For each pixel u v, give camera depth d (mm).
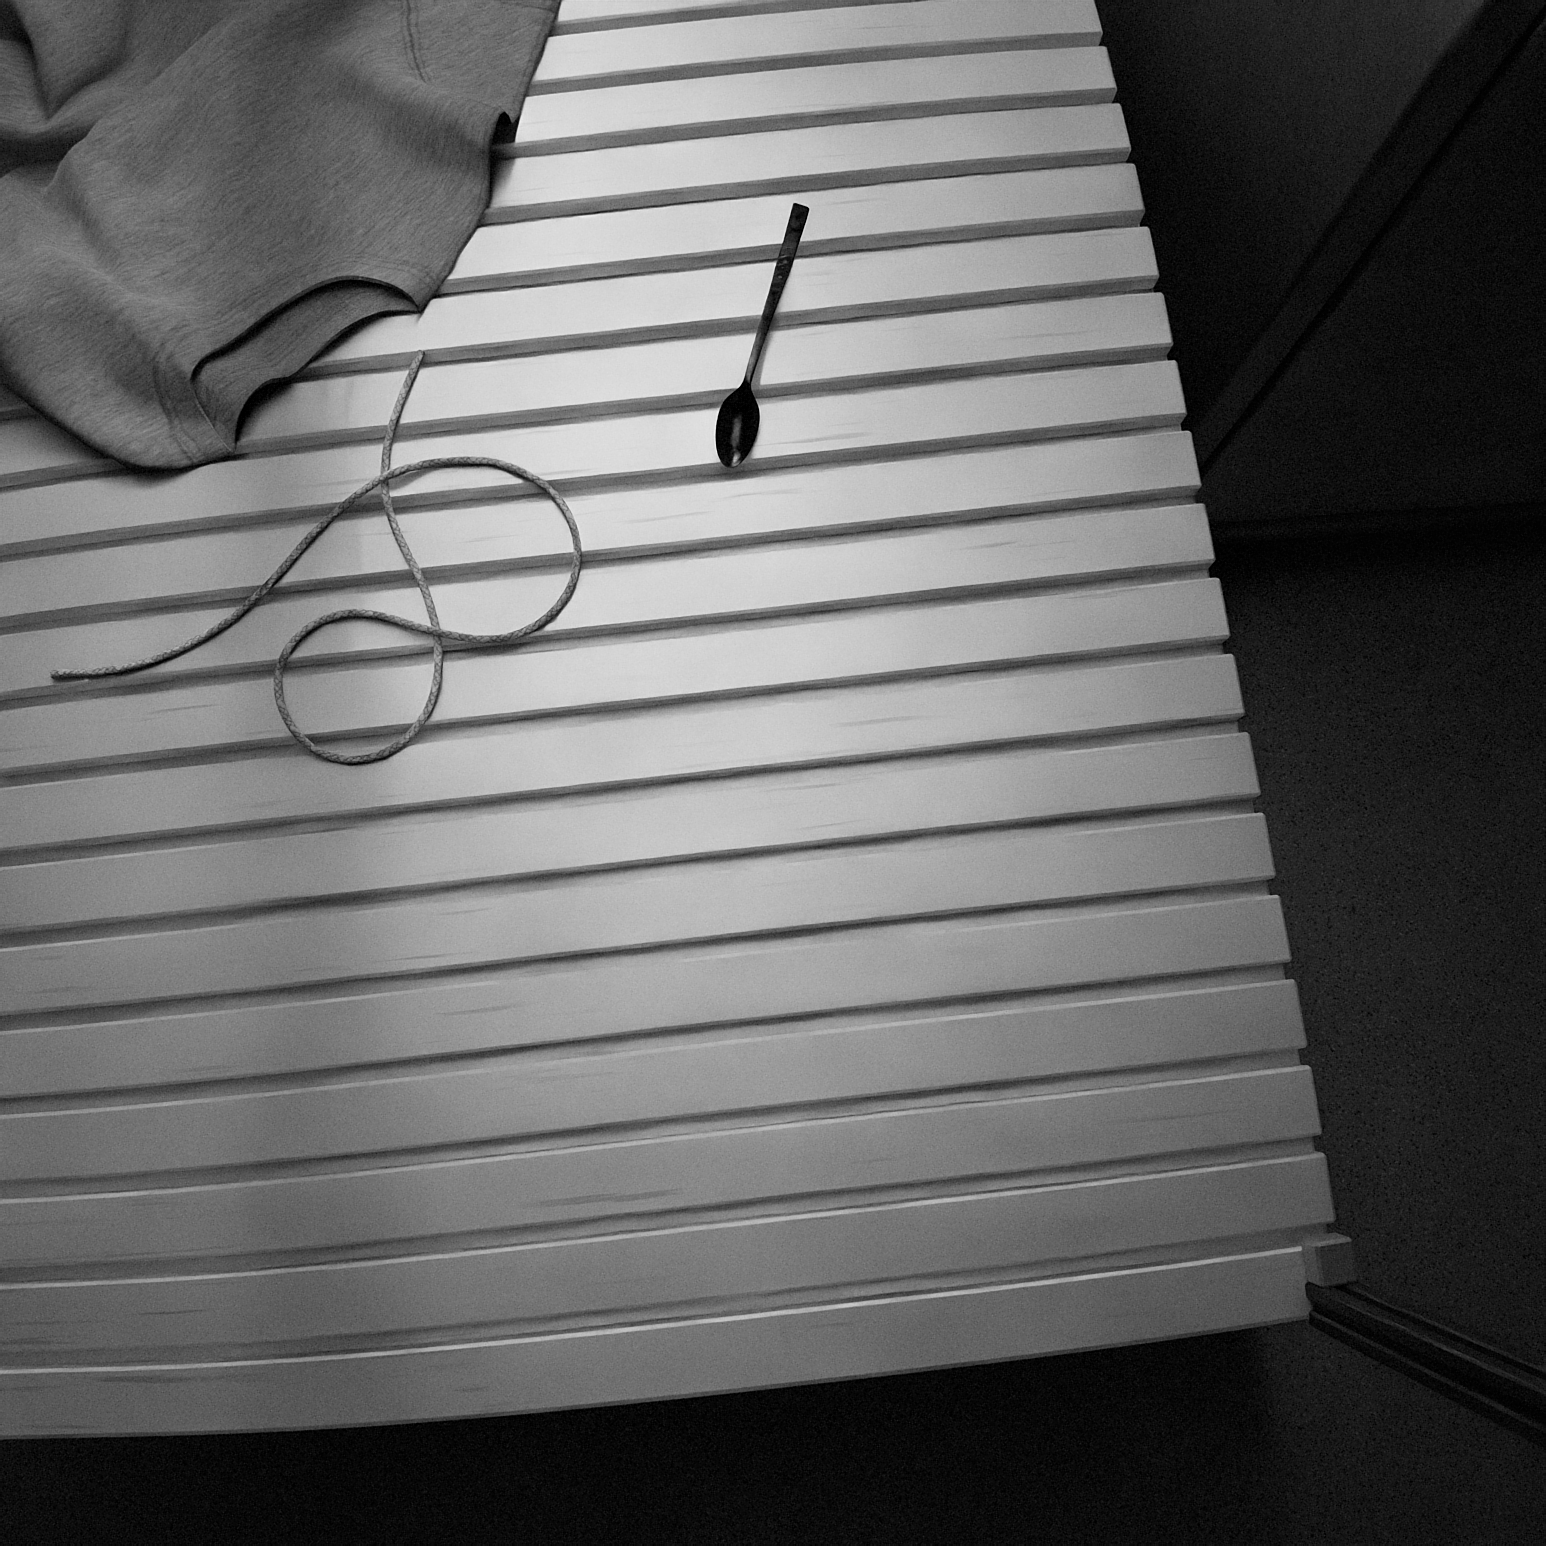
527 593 625
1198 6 872
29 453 644
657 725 611
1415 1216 1240
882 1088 576
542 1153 573
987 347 648
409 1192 570
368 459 640
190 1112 578
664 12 692
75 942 595
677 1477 1203
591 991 586
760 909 593
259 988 590
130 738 613
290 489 637
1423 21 590
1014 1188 574
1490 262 765
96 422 626
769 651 617
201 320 633
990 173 681
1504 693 1344
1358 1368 1212
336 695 616
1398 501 1171
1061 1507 1192
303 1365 556
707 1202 567
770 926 591
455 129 644
